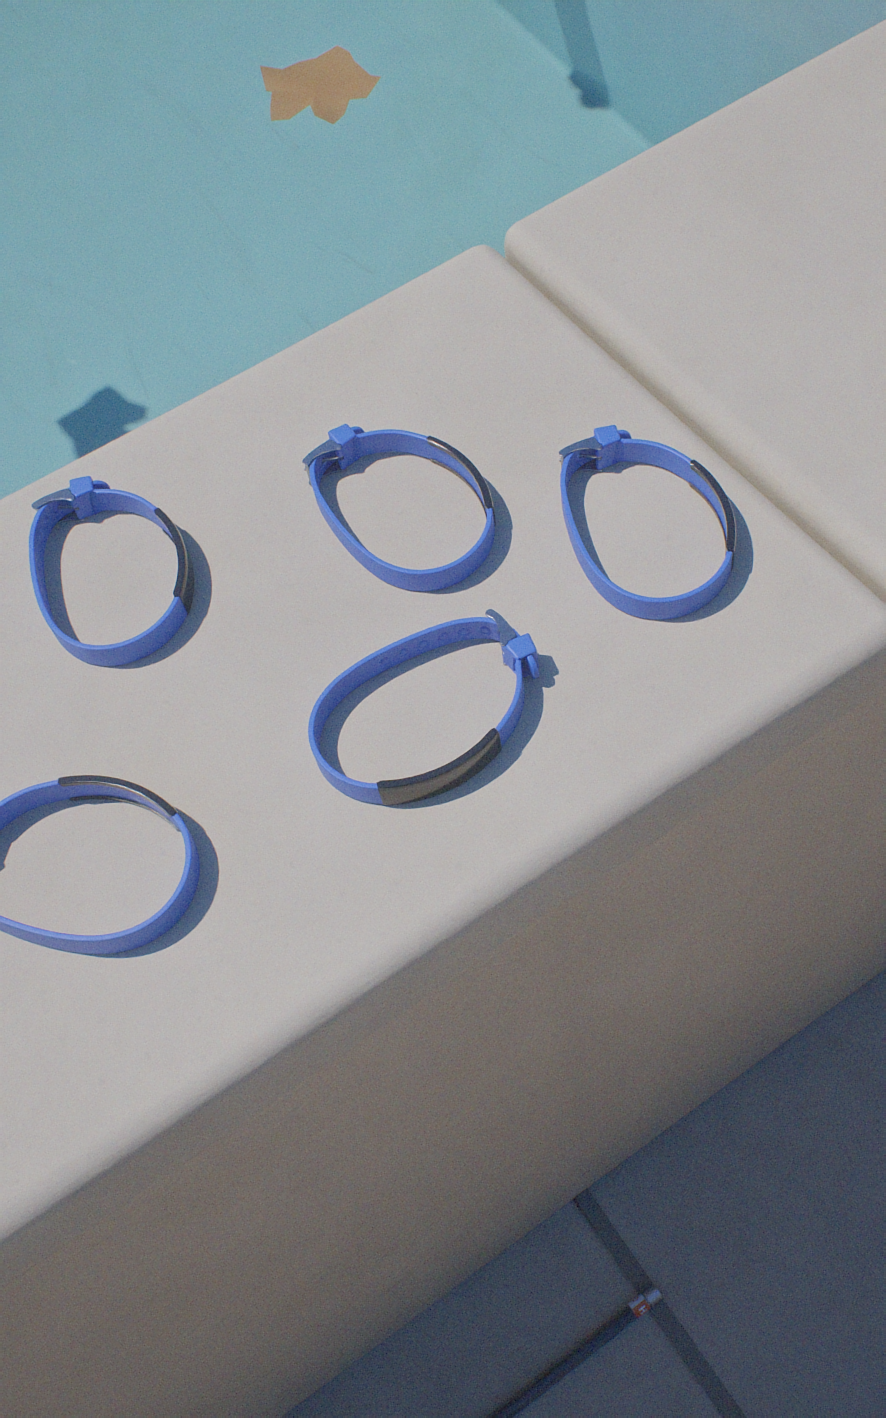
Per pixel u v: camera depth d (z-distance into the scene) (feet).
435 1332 2.724
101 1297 1.734
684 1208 2.801
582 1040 2.143
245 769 1.463
